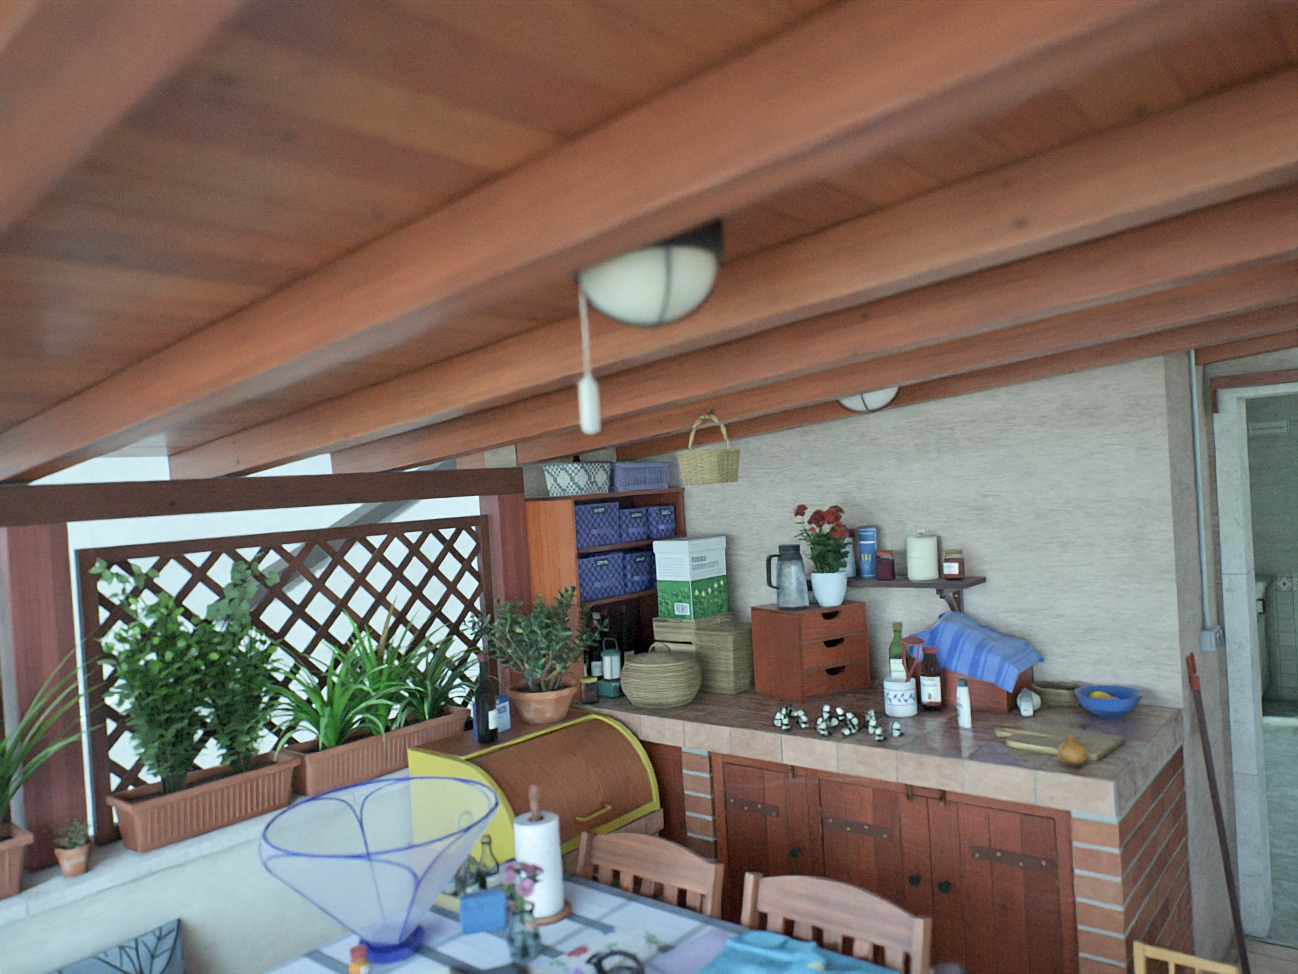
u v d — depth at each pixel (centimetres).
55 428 223.2
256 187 116.0
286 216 126.3
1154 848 275.3
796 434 397.2
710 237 144.1
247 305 163.8
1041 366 320.6
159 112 95.0
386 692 318.4
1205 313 235.1
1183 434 328.7
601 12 87.3
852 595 384.2
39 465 233.0
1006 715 313.6
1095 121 129.6
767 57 96.1
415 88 96.9
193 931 264.7
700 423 335.3
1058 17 78.4
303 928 290.0
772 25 93.6
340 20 83.3
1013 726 300.6
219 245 133.6
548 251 117.3
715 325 177.6
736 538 419.1
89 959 240.5
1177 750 304.6
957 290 211.2
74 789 260.3
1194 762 320.6
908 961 288.2
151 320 165.3
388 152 110.8
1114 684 322.9
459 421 322.5
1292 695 683.9
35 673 254.2
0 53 61.4
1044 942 261.7
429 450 333.7
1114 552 320.9
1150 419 312.0
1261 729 370.1
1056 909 259.2
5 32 59.4
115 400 200.9
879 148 97.2
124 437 209.2
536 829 235.9
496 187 122.6
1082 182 135.8
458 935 232.7
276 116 98.8
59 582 259.5
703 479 320.2
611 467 407.4
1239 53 114.0
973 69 83.0
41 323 158.9
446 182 121.8
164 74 66.3
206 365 174.6
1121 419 317.5
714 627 380.6
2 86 65.2
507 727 336.5
